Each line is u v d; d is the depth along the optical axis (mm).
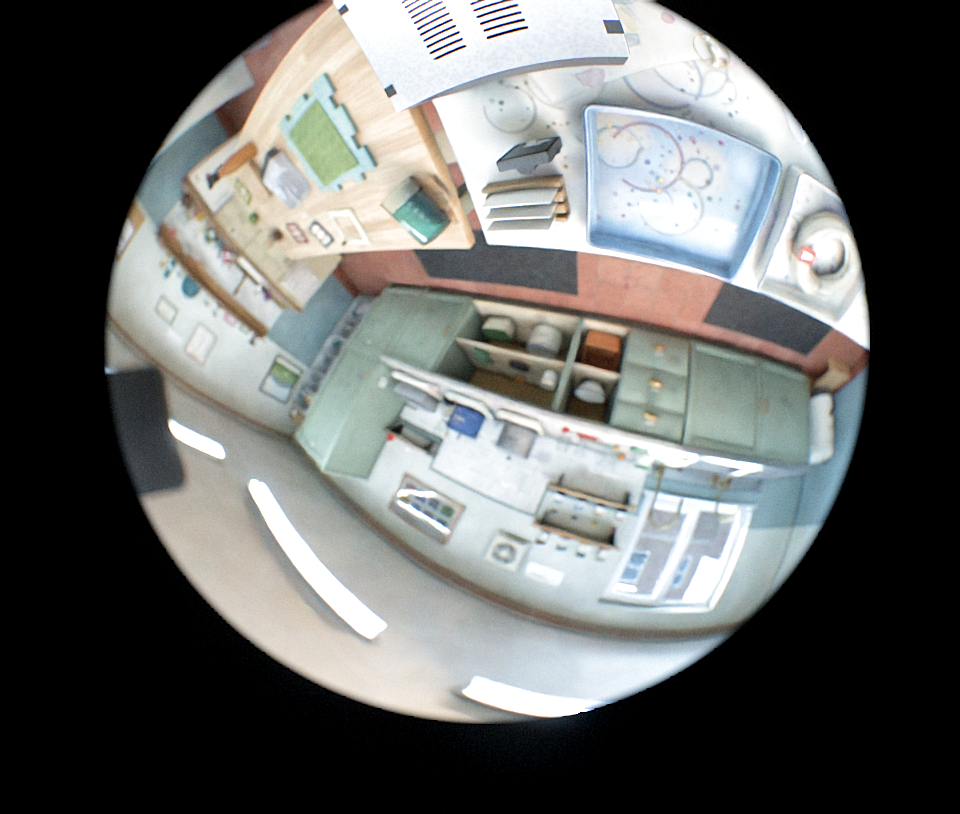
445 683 330
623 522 1407
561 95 229
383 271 2611
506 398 1629
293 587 581
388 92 167
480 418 1855
